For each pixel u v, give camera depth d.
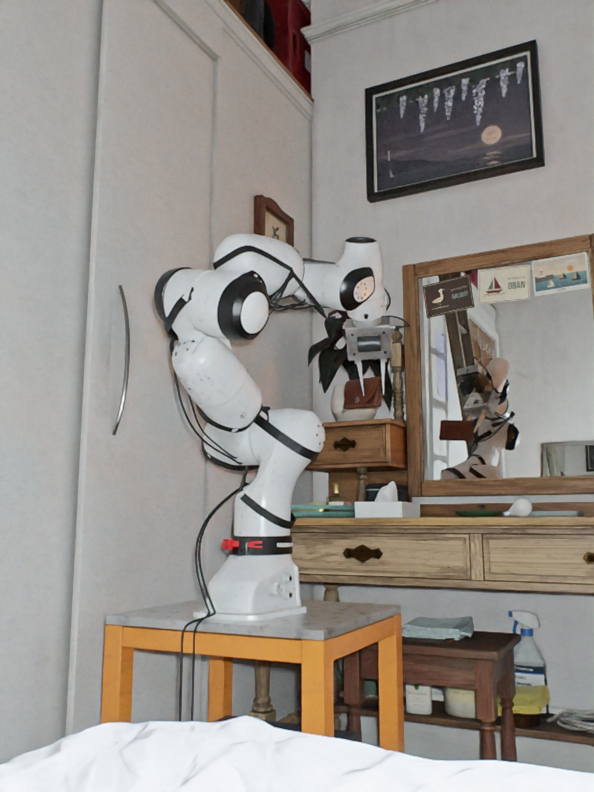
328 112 2.613
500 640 1.659
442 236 2.338
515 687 1.884
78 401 1.548
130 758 0.307
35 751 0.345
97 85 1.683
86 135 1.637
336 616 1.296
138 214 1.732
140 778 0.283
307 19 2.804
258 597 1.285
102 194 1.624
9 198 1.426
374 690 2.042
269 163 2.326
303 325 2.452
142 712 1.605
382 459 2.073
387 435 2.076
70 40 1.615
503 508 2.070
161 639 1.258
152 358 1.736
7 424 1.378
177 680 1.723
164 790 0.270
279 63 2.419
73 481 1.517
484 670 1.536
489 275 2.143
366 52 2.578
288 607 1.348
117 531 1.580
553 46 2.264
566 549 1.552
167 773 0.292
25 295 1.442
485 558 1.627
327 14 2.681
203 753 0.310
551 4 2.288
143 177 1.760
